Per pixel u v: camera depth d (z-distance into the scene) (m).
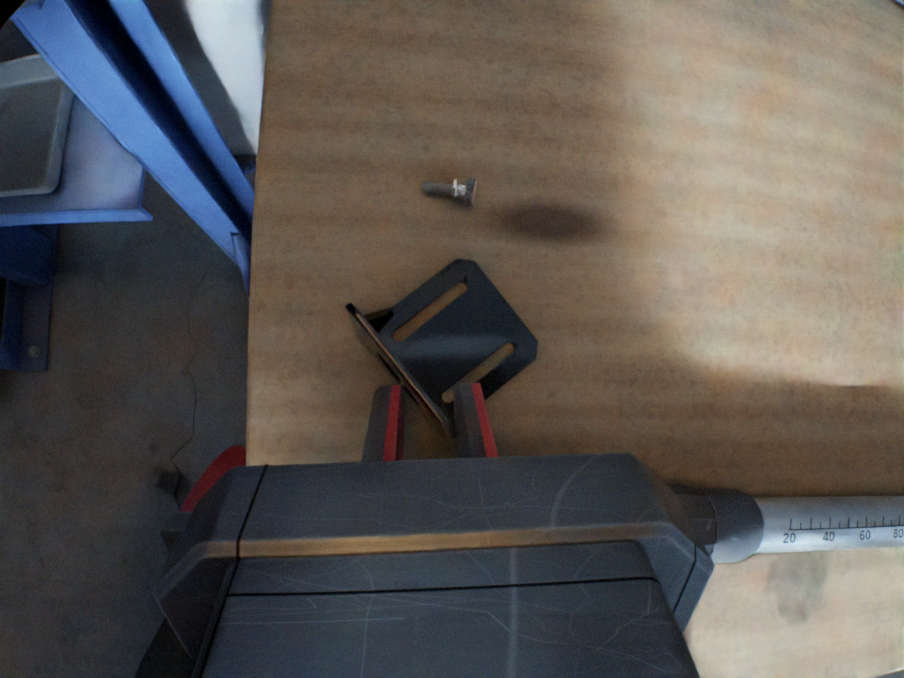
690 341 0.210
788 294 0.217
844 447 0.218
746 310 0.214
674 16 0.218
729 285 0.213
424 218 0.198
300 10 0.195
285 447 0.187
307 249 0.191
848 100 0.229
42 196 0.522
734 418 0.211
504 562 0.093
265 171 0.190
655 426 0.206
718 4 0.222
